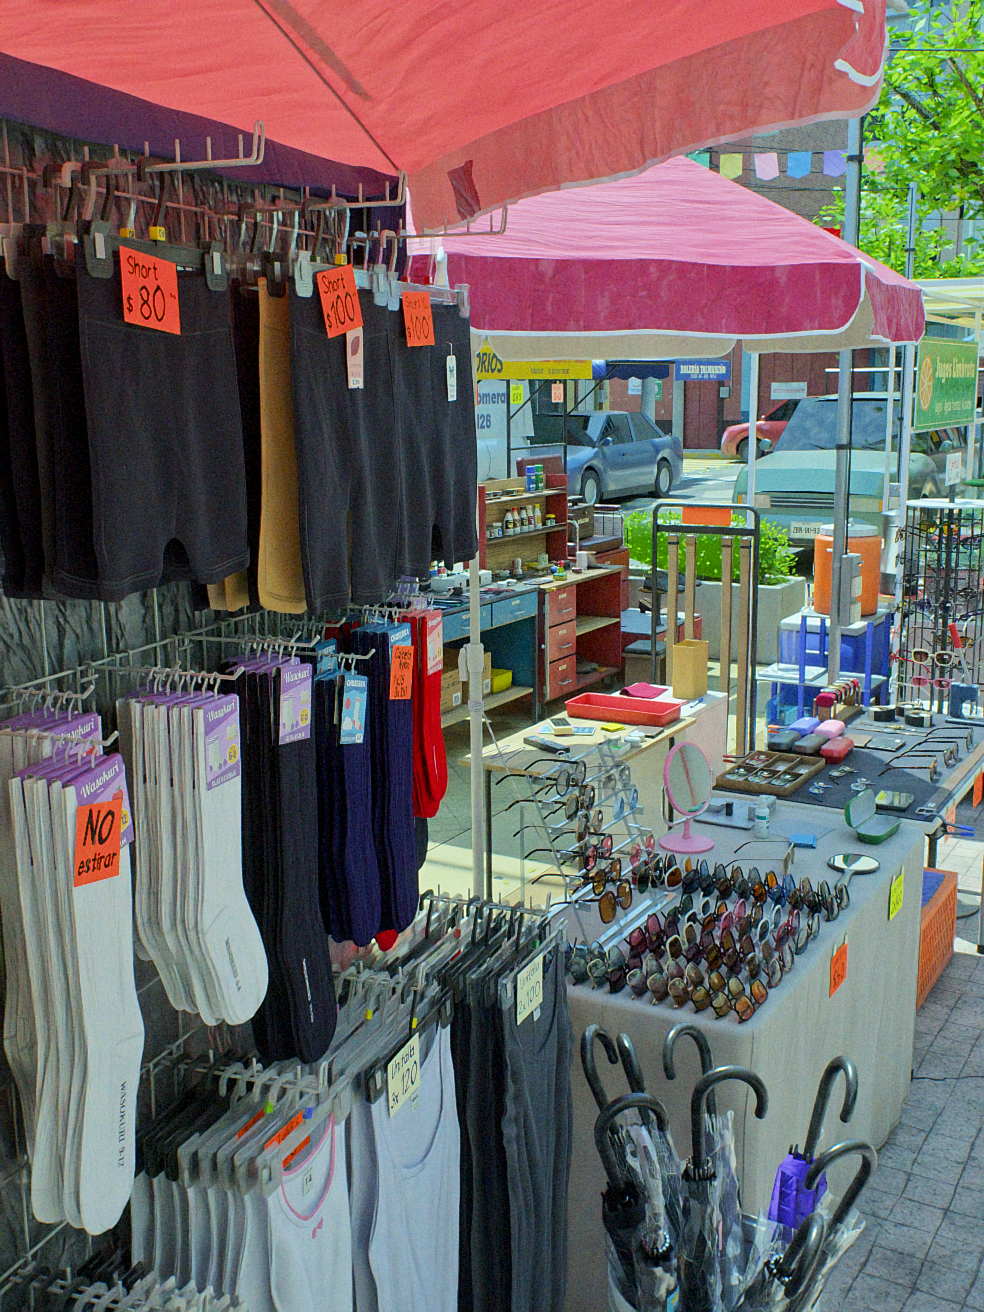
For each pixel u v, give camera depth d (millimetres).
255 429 1557
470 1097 2036
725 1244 2113
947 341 6210
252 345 1547
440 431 1971
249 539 1562
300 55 2109
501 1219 2128
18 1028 1337
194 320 1373
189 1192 1526
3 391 1269
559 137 1778
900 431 8359
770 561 9003
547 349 4526
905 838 3278
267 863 1578
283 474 1563
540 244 2490
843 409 4917
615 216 2650
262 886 1597
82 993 1235
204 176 1659
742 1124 2373
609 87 1663
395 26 1837
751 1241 2157
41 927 1250
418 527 1921
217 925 1420
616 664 8334
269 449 1532
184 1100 1634
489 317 2409
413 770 2037
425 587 7193
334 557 1601
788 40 1417
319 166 1843
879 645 6797
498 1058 2060
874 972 3026
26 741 1289
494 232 1867
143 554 1300
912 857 3232
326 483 1571
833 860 3104
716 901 2822
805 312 2632
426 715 2000
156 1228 1562
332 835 1770
